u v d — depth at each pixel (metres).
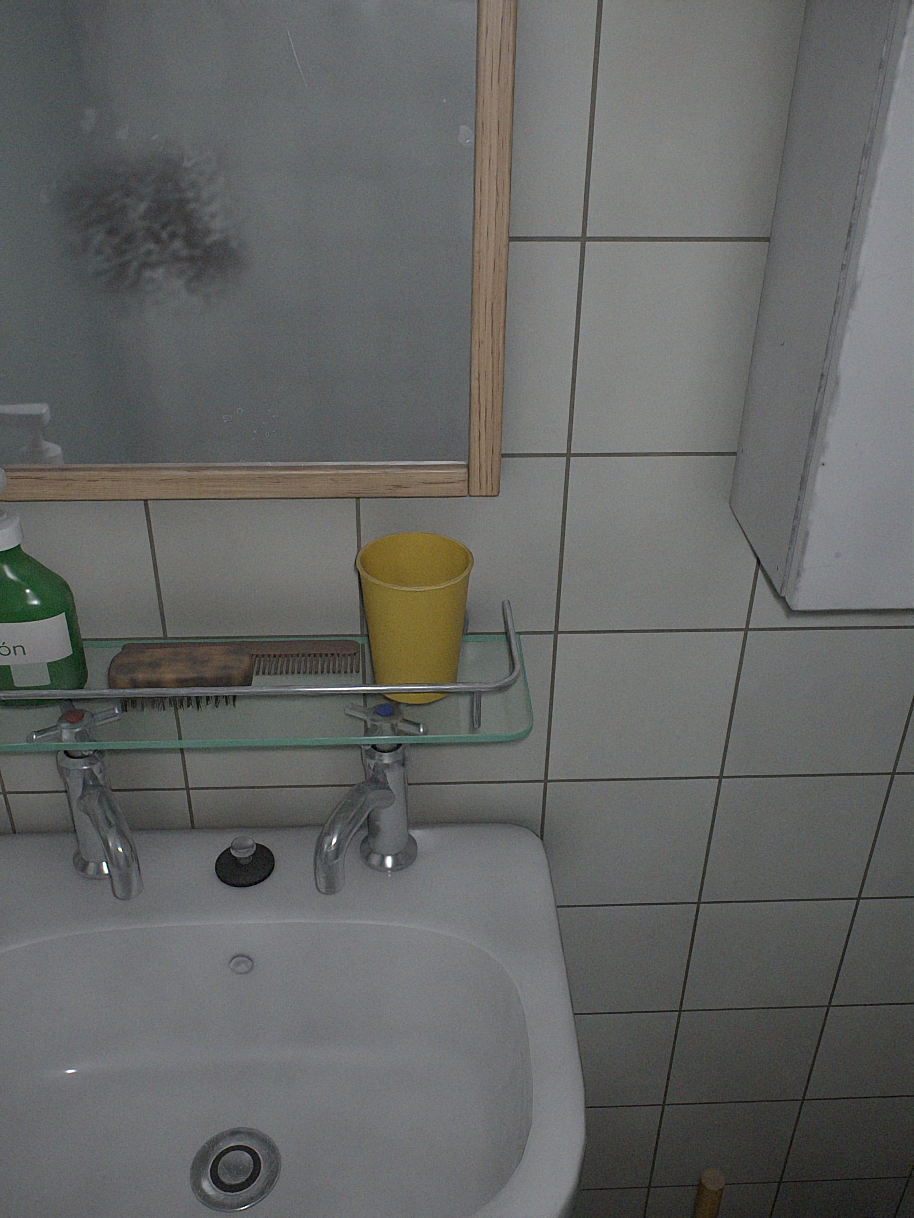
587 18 0.663
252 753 0.936
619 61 0.676
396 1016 0.926
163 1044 0.928
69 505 0.811
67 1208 0.828
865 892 1.056
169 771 0.942
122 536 0.825
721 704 0.932
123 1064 0.921
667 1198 1.303
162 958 0.897
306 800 0.965
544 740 0.943
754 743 0.956
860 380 0.628
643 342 0.768
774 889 1.048
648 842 1.010
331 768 0.948
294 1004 0.926
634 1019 1.135
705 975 1.106
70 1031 0.910
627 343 0.767
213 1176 0.852
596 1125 1.224
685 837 1.009
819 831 1.013
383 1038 0.932
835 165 0.622
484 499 0.824
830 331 0.634
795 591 0.700
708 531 0.847
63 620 0.759
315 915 0.890
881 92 0.569
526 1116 0.772
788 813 0.999
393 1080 0.917
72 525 0.819
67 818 0.963
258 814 0.971
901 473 0.659
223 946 0.896
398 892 0.910
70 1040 0.912
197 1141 0.876
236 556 0.839
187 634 0.872
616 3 0.660
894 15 0.551
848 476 0.659
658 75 0.681
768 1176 1.290
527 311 0.753
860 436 0.646
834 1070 1.194
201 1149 0.869
